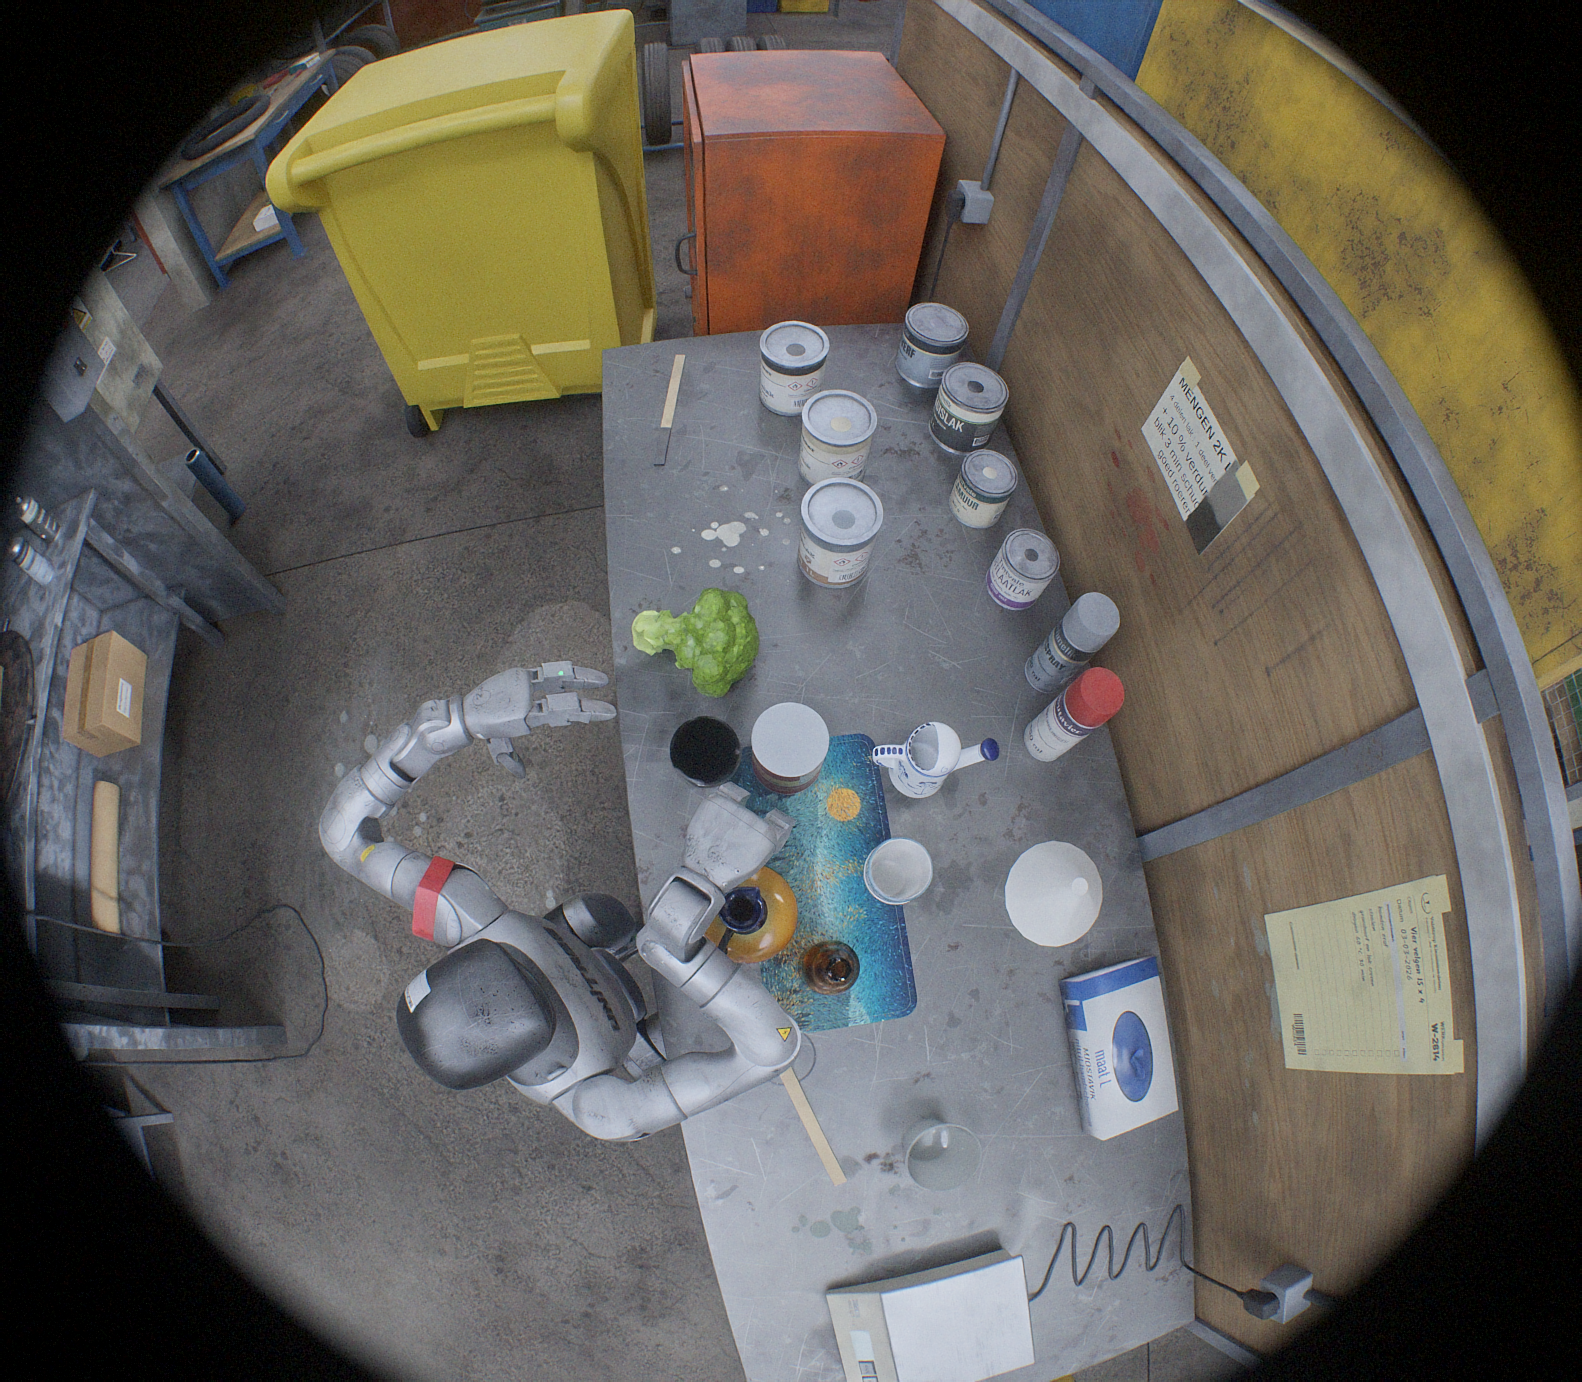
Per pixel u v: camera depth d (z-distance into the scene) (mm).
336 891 1701
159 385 1648
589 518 2166
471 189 1363
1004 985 915
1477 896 402
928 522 1166
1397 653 518
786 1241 765
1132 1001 846
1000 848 985
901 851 917
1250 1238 665
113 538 1390
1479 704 410
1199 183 605
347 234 1379
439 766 1860
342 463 2207
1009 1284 693
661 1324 1334
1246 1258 660
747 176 1176
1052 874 918
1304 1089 630
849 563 1046
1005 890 962
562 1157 1509
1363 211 437
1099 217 843
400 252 1493
